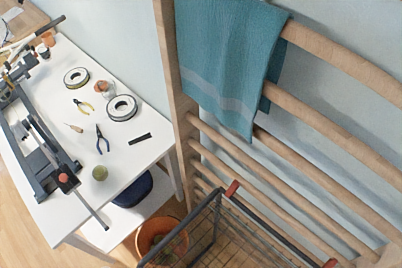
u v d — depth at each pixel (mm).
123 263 1544
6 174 1909
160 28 567
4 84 1226
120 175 1060
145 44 947
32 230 1649
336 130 437
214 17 469
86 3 1096
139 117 1227
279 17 374
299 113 474
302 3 427
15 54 1162
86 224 1493
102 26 1127
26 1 1920
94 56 1484
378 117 449
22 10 1809
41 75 1441
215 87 606
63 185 882
